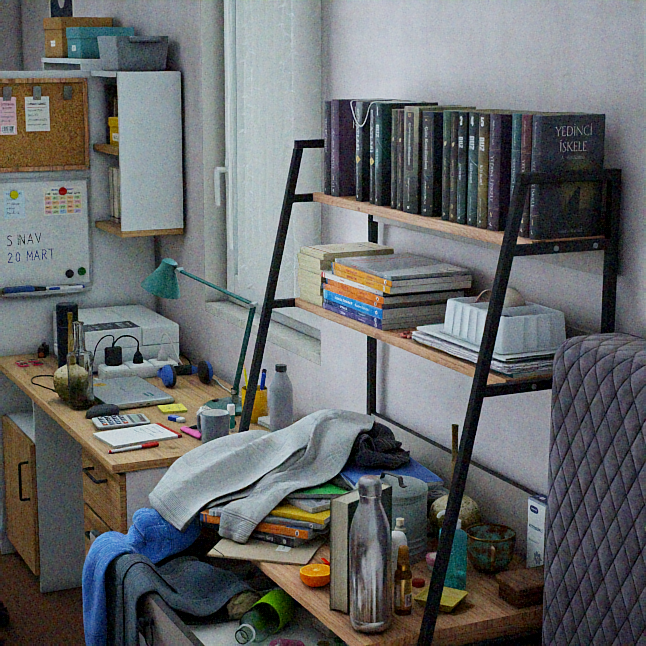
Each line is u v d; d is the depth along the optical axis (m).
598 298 2.738
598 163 2.615
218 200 4.618
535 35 2.856
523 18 2.890
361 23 3.544
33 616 4.549
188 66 4.704
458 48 3.131
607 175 2.601
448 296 3.102
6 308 4.942
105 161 5.004
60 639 4.373
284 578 2.898
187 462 3.362
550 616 2.610
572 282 2.812
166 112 4.739
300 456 3.261
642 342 2.481
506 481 3.045
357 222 3.659
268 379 4.300
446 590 2.796
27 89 4.827
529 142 2.581
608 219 2.631
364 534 2.576
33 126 4.859
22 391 5.023
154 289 4.196
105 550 3.158
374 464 3.224
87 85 4.925
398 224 3.392
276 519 3.085
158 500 3.261
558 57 2.791
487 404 3.148
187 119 4.756
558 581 2.574
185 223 4.863
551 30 2.804
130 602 2.987
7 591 4.756
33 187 4.897
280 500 3.115
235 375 4.192
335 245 3.436
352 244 3.454
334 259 3.328
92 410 4.131
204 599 3.073
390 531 2.607
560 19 2.774
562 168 2.581
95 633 3.164
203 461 3.342
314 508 3.083
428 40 3.248
